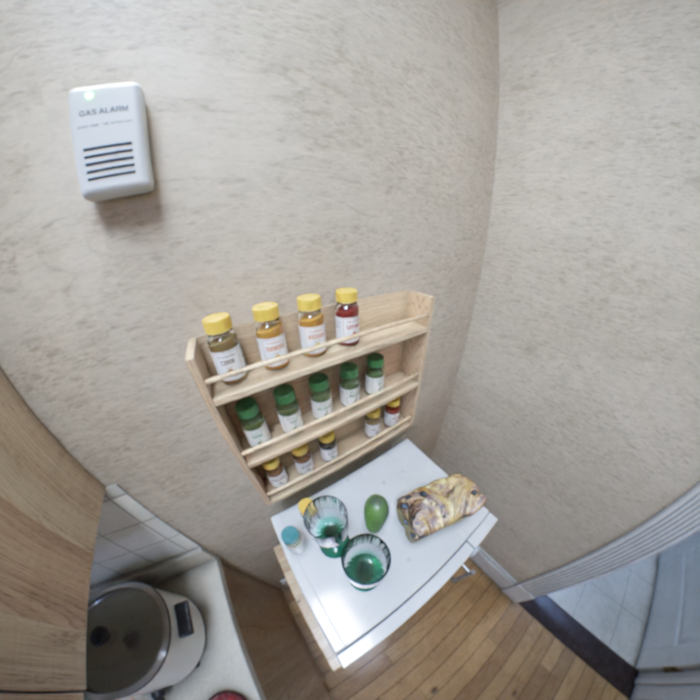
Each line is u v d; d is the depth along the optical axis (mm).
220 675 229
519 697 368
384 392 526
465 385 859
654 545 289
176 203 204
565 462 555
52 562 101
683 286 237
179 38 105
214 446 373
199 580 418
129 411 257
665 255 253
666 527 271
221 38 127
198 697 174
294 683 363
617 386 403
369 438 591
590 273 404
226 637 309
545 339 552
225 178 223
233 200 241
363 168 317
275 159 244
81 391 204
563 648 495
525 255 531
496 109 406
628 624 443
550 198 420
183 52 117
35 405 162
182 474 350
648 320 316
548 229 454
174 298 249
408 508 415
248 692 211
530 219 483
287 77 192
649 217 256
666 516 277
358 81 237
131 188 152
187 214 217
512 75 332
